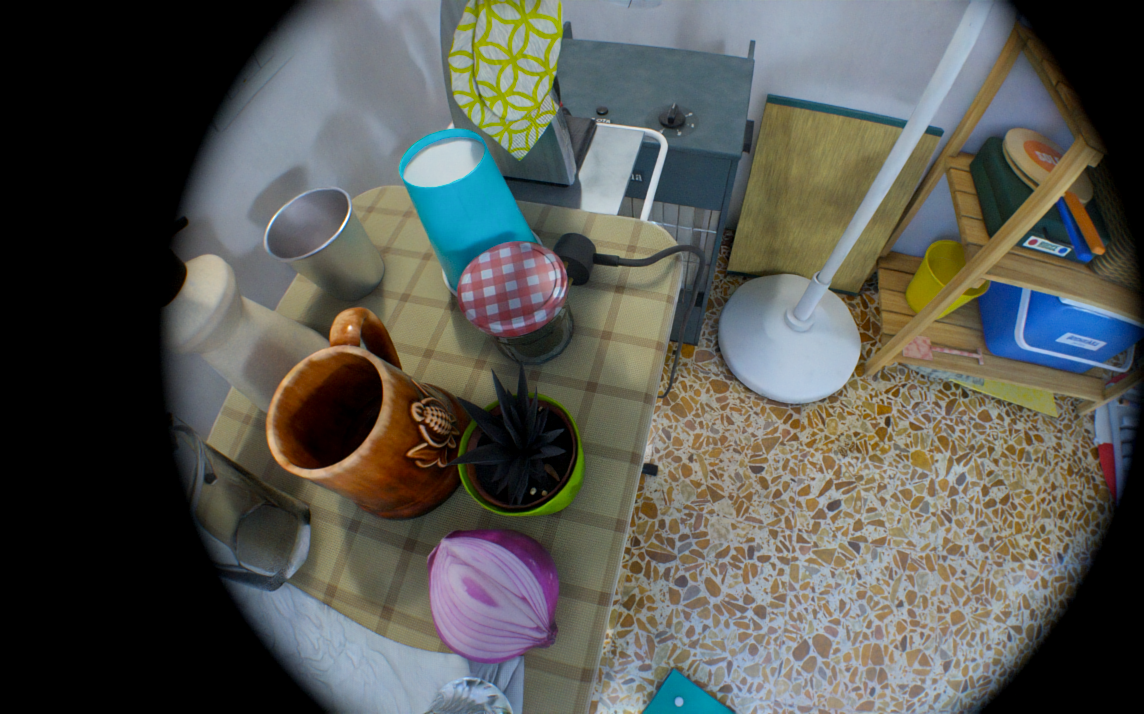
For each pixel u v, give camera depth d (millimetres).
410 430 231
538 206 404
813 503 1109
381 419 209
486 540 219
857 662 932
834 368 1197
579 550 269
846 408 1230
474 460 196
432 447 250
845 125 999
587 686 235
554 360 330
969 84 850
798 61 913
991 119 902
